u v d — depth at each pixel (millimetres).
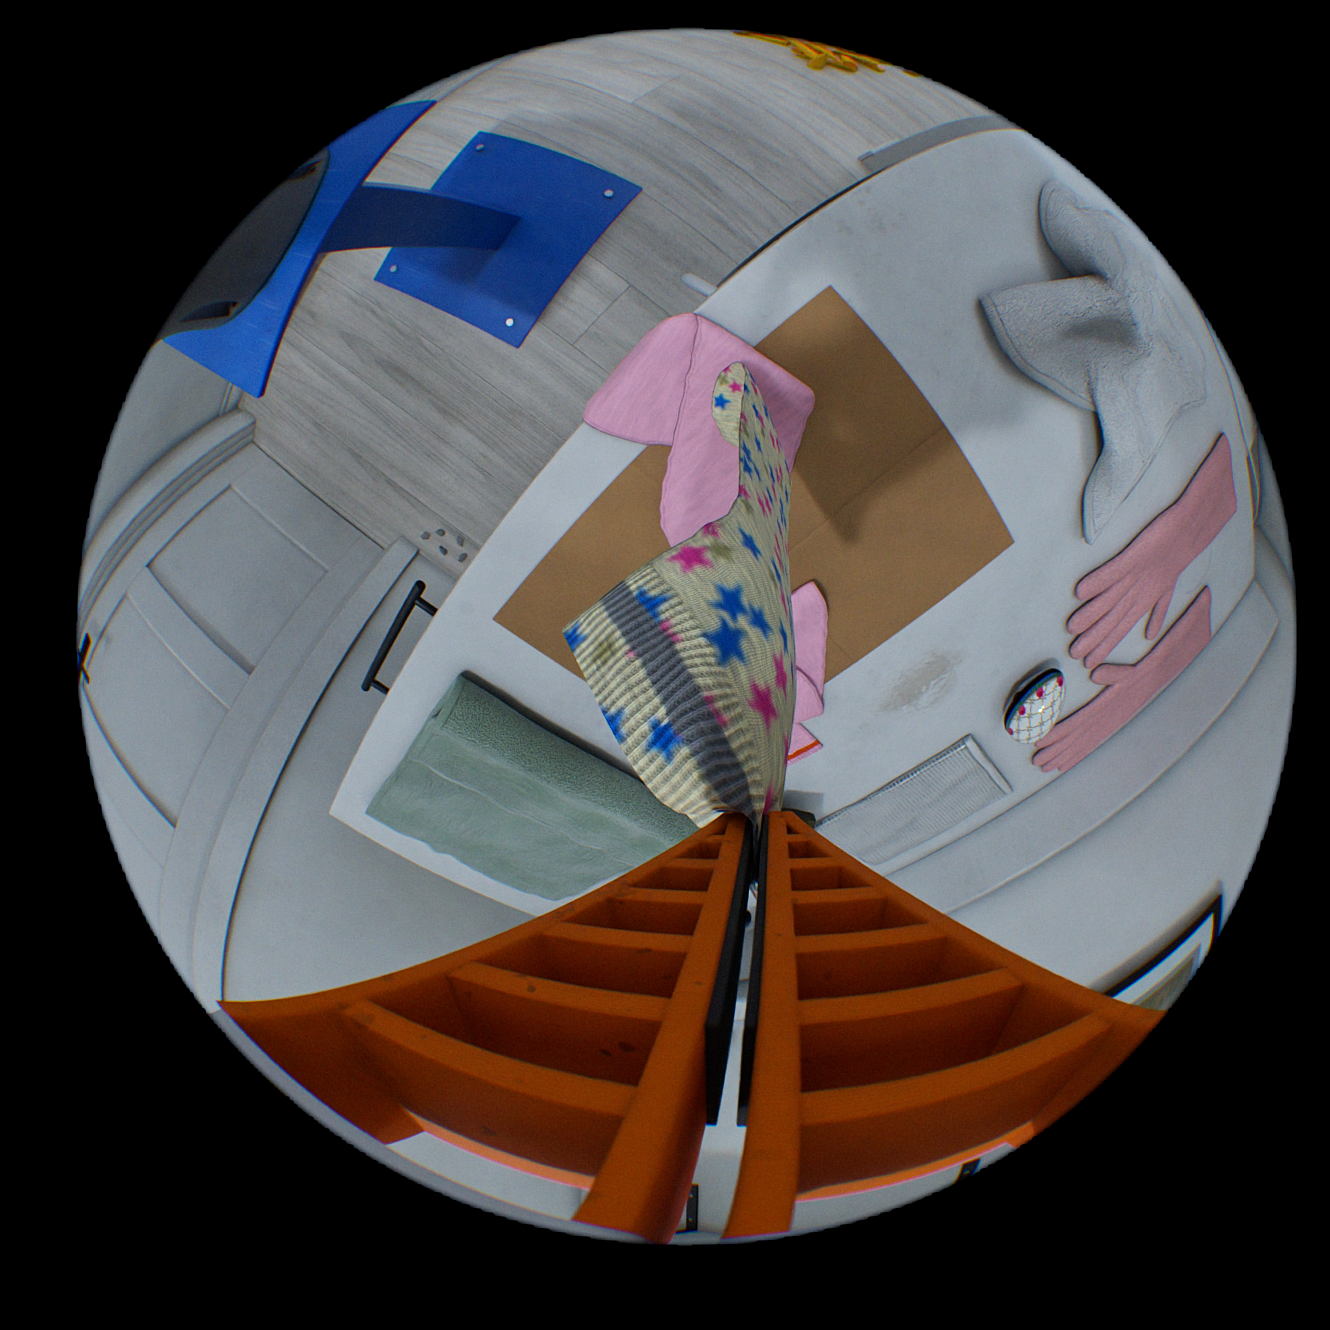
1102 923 332
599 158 681
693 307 941
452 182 660
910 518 292
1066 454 252
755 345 232
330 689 896
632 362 241
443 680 382
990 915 468
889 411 250
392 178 604
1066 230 127
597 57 406
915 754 438
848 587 325
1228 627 322
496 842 539
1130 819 378
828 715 401
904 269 196
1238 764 249
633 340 990
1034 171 116
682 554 107
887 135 578
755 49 380
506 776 433
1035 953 383
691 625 95
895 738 422
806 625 337
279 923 522
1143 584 303
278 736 727
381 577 1152
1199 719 332
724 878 56
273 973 440
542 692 387
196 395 653
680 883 60
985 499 280
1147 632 337
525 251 822
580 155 670
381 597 1122
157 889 319
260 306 228
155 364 322
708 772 79
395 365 974
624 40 334
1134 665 371
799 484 282
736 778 77
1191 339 144
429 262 802
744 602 104
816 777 454
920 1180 195
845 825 510
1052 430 243
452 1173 319
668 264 874
